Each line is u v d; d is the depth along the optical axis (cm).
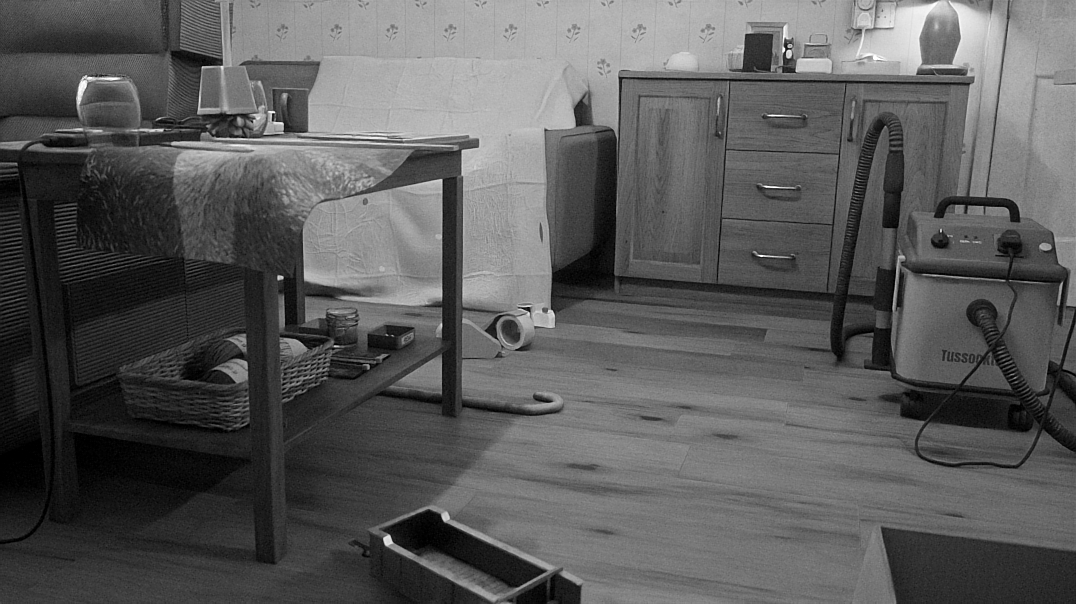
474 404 218.8
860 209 236.8
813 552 153.4
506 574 133.6
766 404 227.1
